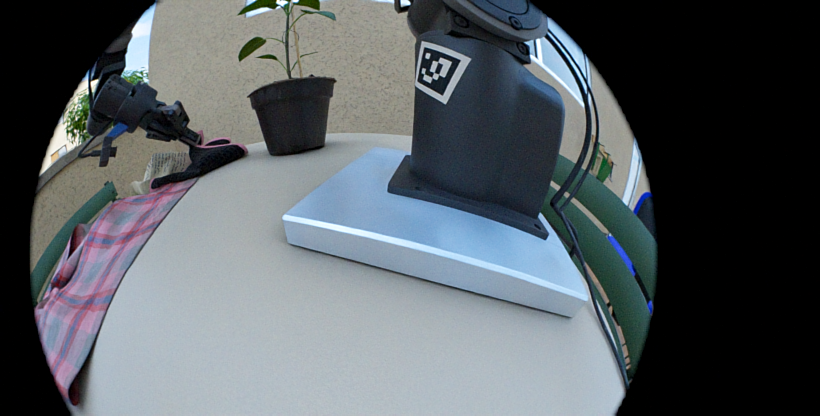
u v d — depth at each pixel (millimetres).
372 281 73
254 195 137
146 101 102
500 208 78
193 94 492
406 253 66
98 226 90
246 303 66
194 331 55
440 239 65
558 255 56
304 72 518
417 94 74
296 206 85
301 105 180
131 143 361
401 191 89
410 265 69
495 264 55
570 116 345
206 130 633
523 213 75
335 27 375
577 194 135
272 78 523
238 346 53
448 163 78
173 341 51
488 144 62
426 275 69
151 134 172
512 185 70
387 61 479
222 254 87
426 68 57
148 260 86
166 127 165
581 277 61
